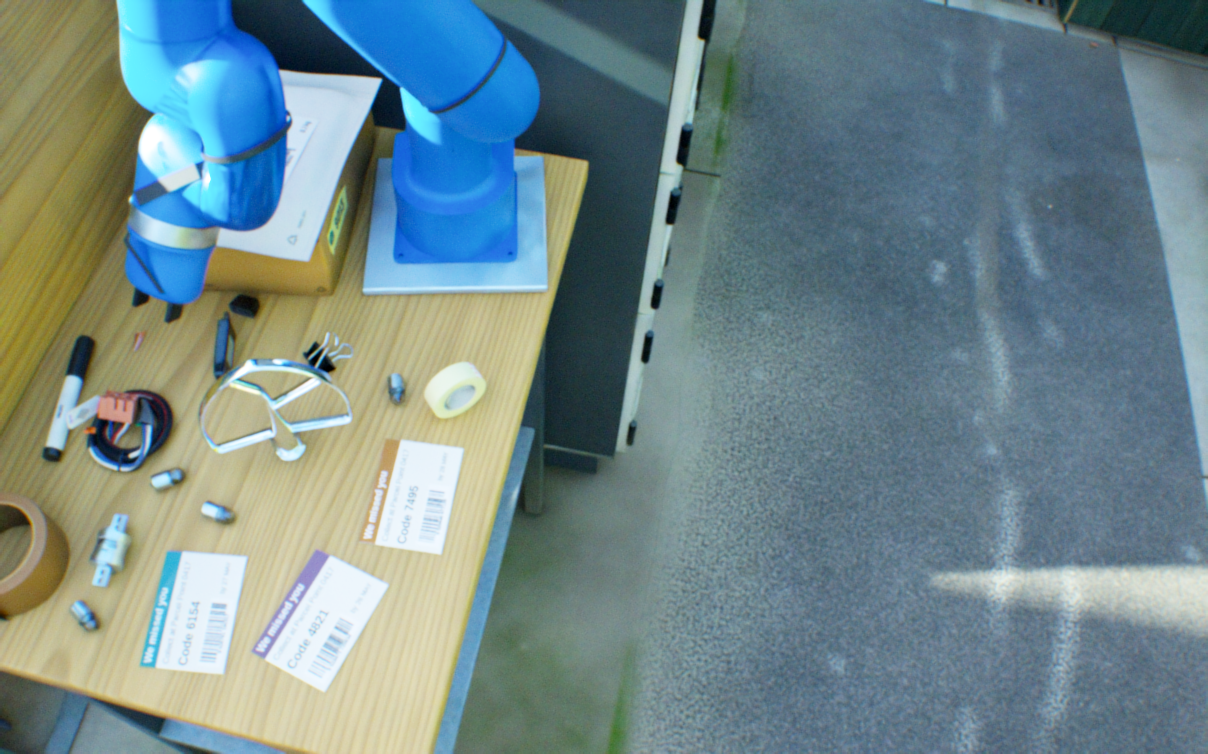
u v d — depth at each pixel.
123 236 0.977
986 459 1.931
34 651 0.743
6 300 0.815
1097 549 1.835
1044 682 1.686
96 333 0.911
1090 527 1.861
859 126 2.435
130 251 0.742
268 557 0.802
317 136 0.926
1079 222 2.312
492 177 0.928
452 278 0.957
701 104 2.438
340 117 0.946
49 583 0.760
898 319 2.108
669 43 0.943
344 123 0.946
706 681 1.662
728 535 1.812
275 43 1.035
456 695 1.290
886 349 2.062
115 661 0.745
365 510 0.831
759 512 1.841
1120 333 2.131
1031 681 1.686
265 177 0.708
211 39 0.628
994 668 1.697
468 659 1.317
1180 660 1.718
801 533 1.822
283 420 0.808
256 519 0.820
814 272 2.163
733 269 2.152
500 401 0.897
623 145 1.078
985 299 2.156
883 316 2.109
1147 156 2.470
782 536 1.817
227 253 0.889
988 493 1.890
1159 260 2.265
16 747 1.515
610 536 1.798
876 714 1.644
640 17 0.922
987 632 1.734
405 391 0.896
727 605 1.739
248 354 0.908
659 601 1.735
